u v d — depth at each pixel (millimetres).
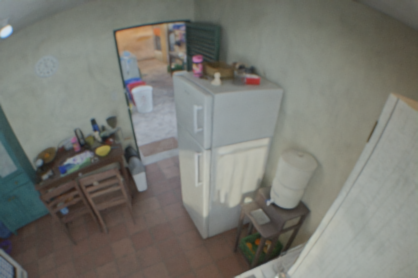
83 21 1230
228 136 1547
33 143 2177
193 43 1820
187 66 2189
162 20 1576
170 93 4720
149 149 3501
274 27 1031
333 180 1403
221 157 1700
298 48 1017
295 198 1606
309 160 1394
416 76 481
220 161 1733
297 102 1333
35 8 403
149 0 1278
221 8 1256
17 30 778
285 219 1697
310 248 638
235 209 2379
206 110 1295
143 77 5533
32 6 332
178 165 3284
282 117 1550
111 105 2302
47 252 2600
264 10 961
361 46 641
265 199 1808
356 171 387
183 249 2591
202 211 2232
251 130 1571
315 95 1162
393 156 291
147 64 6403
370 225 407
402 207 318
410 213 306
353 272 504
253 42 1301
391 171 309
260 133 1627
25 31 941
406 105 212
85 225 2778
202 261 2520
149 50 6480
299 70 1140
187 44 1917
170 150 3477
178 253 2568
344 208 459
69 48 1452
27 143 2129
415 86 531
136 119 4068
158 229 2723
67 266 2503
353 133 1071
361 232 438
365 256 450
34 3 300
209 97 1218
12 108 1662
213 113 1337
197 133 1558
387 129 275
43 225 2808
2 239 2728
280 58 1204
